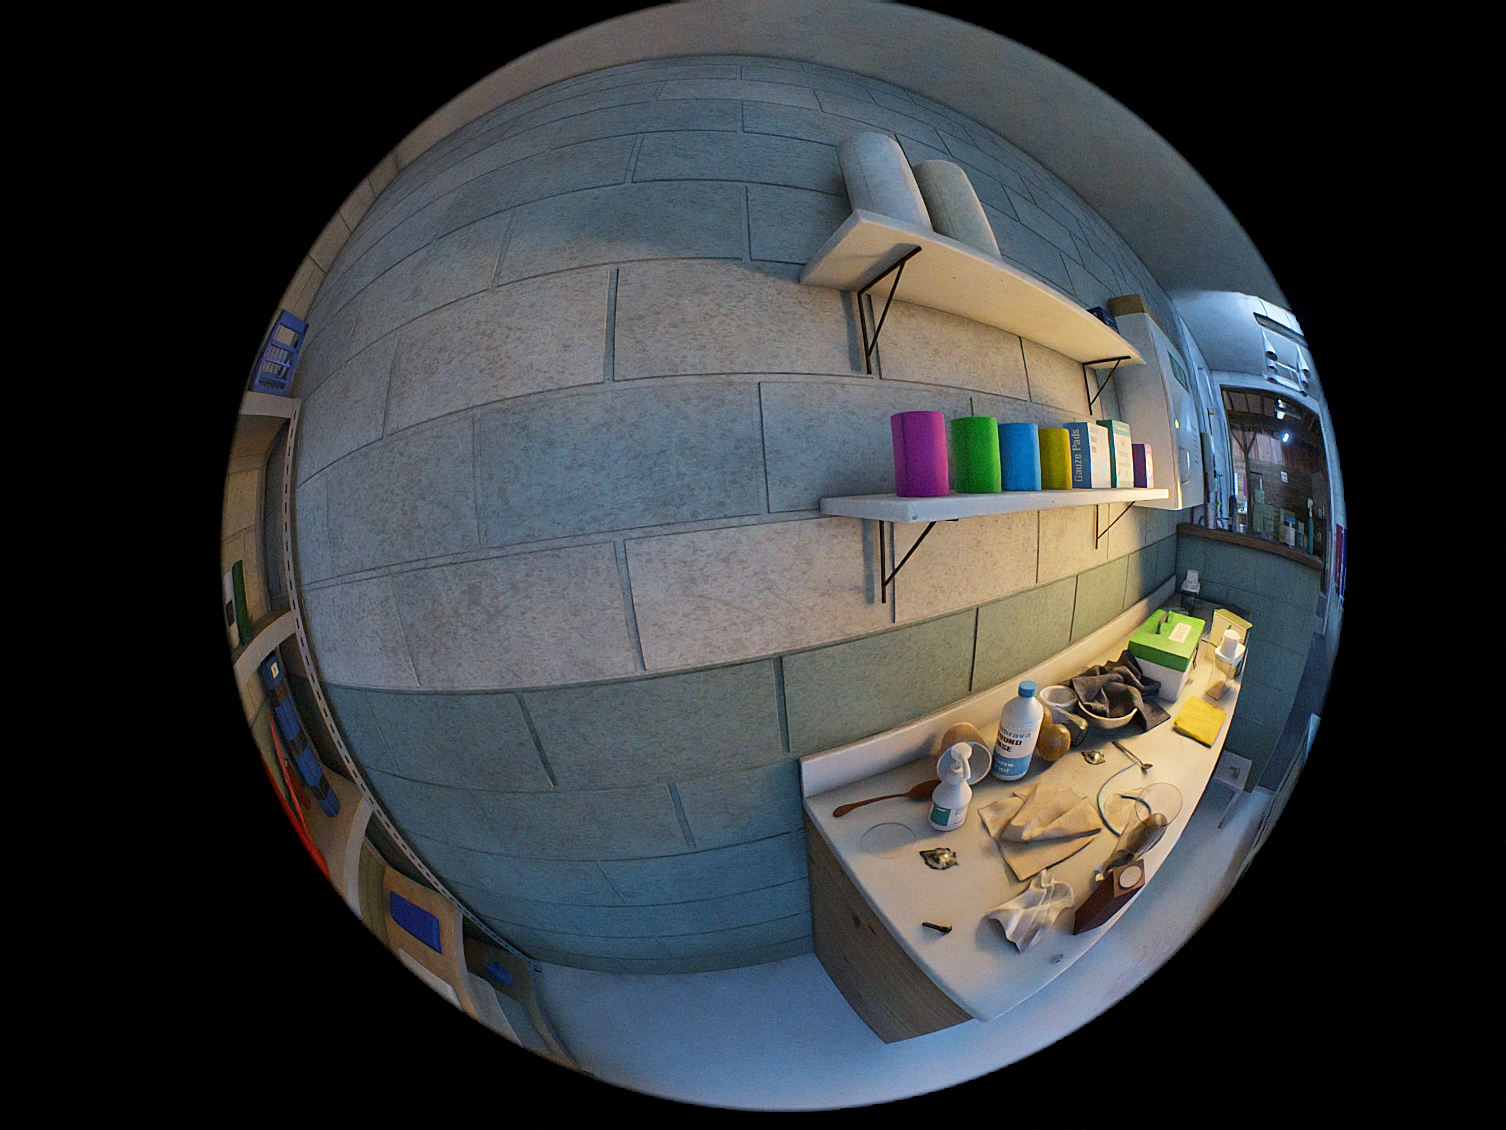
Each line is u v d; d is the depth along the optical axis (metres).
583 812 0.525
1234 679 0.453
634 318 0.465
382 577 0.374
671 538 0.526
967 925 0.290
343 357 0.249
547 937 0.504
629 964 0.595
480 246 0.342
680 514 0.526
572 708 0.506
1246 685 0.624
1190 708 0.489
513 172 0.303
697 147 0.421
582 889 0.534
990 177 0.638
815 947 0.763
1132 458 0.689
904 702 0.693
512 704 0.474
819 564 0.600
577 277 0.424
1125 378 0.811
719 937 0.663
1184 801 0.266
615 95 0.290
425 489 0.395
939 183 0.433
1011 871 0.363
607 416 0.477
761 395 0.539
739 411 0.532
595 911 0.547
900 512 0.393
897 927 0.322
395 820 0.356
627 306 0.458
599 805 0.533
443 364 0.373
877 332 0.530
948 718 0.713
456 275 0.340
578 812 0.522
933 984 0.211
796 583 0.592
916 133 0.543
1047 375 0.730
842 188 0.525
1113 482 0.645
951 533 0.674
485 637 0.453
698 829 0.596
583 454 0.474
